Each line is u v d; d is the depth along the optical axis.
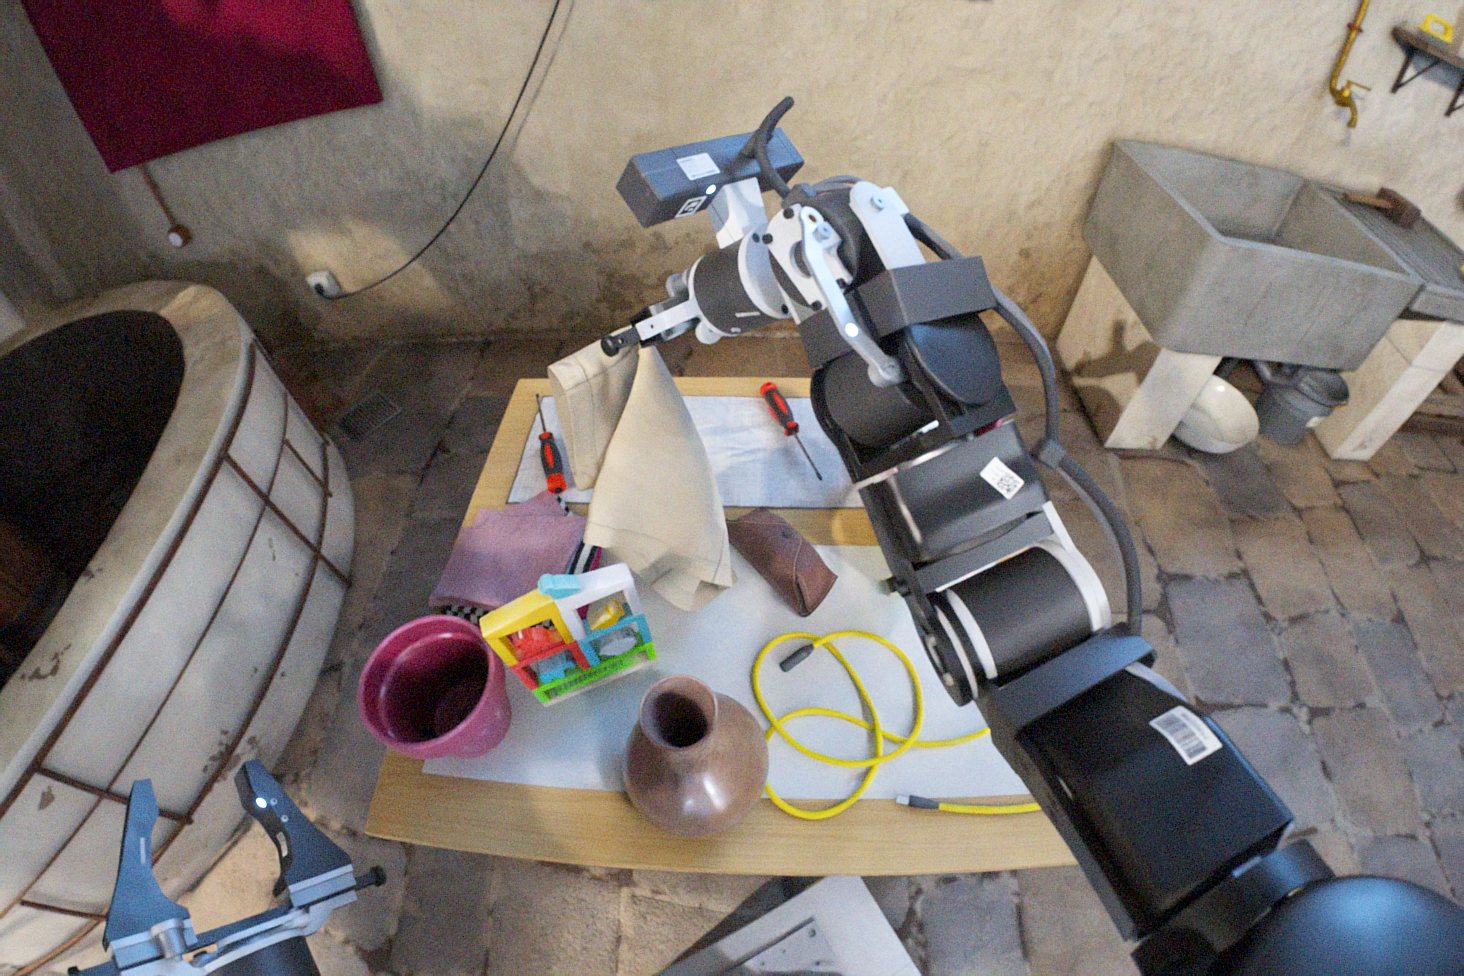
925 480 0.264
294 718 1.316
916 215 1.809
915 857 0.537
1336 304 1.214
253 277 1.999
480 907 1.090
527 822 0.565
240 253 1.910
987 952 1.017
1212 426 1.876
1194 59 1.308
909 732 0.614
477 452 1.881
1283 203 1.559
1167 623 1.440
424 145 1.644
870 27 1.374
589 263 1.996
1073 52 1.360
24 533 1.262
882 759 0.583
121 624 0.866
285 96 1.423
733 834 0.557
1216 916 0.137
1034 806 0.552
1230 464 1.775
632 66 1.479
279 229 1.845
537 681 0.600
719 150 0.314
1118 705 0.216
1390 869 0.977
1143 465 1.779
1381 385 1.535
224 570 1.117
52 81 1.262
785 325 2.183
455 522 1.703
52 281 1.906
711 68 1.482
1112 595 1.496
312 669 1.386
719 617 0.705
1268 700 1.283
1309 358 1.361
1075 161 1.611
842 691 0.645
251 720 1.169
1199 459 1.791
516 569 0.717
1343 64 1.177
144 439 1.735
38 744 0.712
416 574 1.593
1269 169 1.488
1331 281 1.166
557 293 2.095
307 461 1.526
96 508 1.614
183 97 1.370
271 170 1.664
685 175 0.296
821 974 0.654
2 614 1.147
